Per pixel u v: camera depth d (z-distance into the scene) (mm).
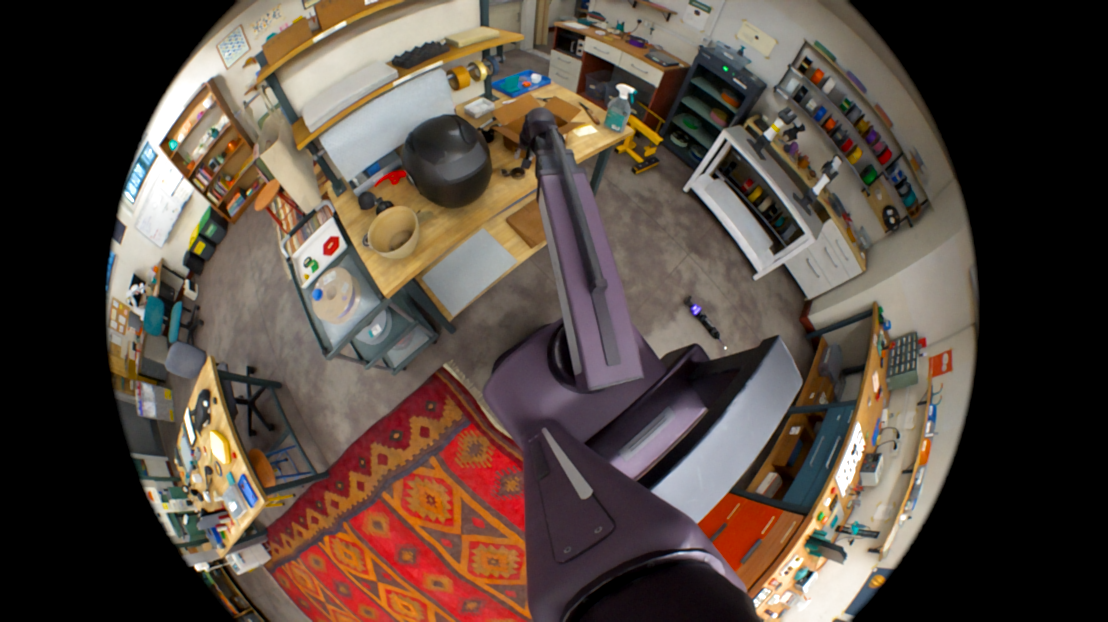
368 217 860
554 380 564
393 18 452
